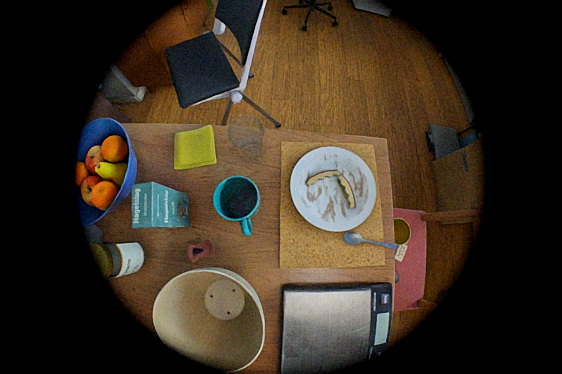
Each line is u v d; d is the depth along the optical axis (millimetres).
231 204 399
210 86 803
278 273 371
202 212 398
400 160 1263
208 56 852
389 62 1523
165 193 310
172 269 364
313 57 1492
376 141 458
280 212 401
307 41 1546
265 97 1362
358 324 317
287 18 1636
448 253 1094
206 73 822
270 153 440
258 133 453
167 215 306
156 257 368
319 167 426
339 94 1393
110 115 1071
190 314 310
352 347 304
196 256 373
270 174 426
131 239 375
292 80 1414
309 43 1540
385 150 453
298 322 317
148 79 1148
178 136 429
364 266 376
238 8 699
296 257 377
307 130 1299
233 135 450
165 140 441
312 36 1569
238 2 682
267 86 1390
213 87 802
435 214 633
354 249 385
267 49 1501
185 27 1167
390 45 1595
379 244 381
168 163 425
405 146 1294
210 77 816
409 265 650
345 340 309
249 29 623
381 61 1520
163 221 291
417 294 619
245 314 331
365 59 1515
